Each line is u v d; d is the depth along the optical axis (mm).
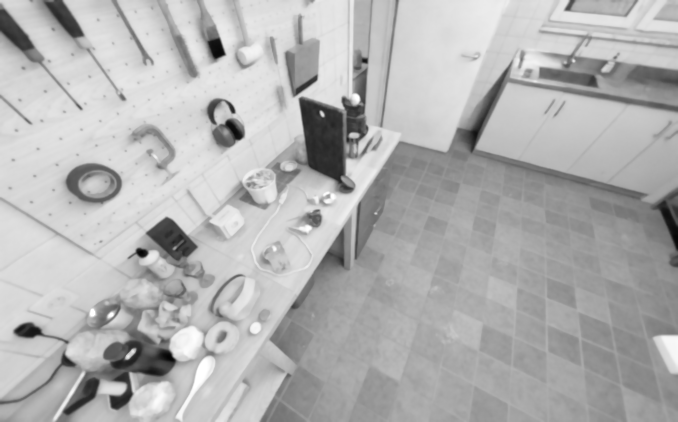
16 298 668
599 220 2304
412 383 1480
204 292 920
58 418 685
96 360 683
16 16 501
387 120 2985
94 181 713
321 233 1098
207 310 878
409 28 2237
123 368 613
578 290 1860
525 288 1870
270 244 1056
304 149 1338
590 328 1686
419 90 2584
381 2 2202
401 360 1558
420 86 2552
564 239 2162
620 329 1681
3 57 505
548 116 2327
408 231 2215
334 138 1116
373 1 2227
